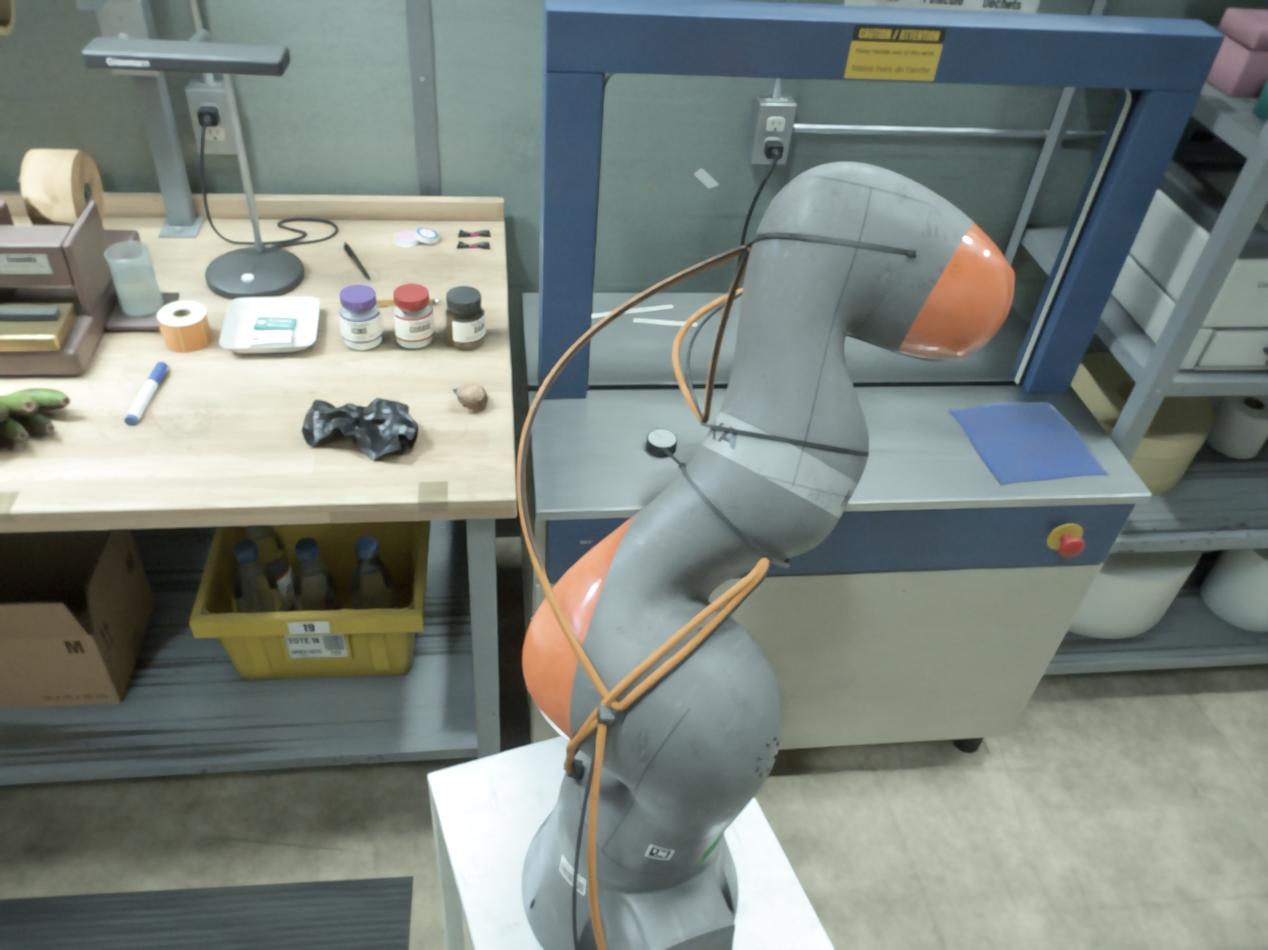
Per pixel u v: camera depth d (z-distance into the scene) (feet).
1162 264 5.651
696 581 2.835
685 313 6.392
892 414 5.743
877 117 6.315
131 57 4.385
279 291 5.467
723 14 4.370
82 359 4.807
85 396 4.736
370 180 6.210
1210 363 5.524
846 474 2.734
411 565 6.868
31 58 5.526
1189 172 5.635
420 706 6.292
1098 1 5.858
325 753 5.997
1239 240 4.902
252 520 4.329
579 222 4.924
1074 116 6.462
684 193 6.509
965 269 2.670
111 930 5.766
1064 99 6.225
